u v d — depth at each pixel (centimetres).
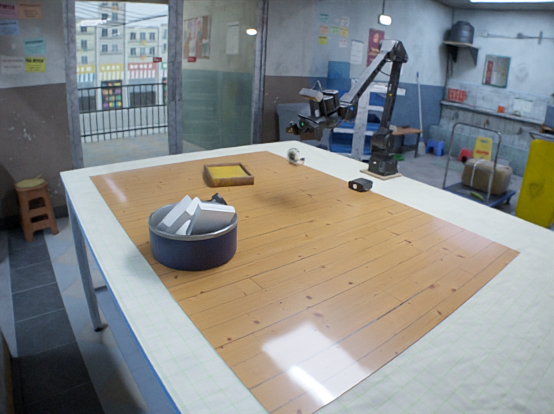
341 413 48.8
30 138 258.5
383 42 139.0
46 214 278.6
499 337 63.7
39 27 235.6
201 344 61.0
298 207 121.1
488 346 61.5
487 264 90.2
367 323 68.1
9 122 244.2
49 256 234.7
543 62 477.7
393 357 59.4
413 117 584.4
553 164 266.3
